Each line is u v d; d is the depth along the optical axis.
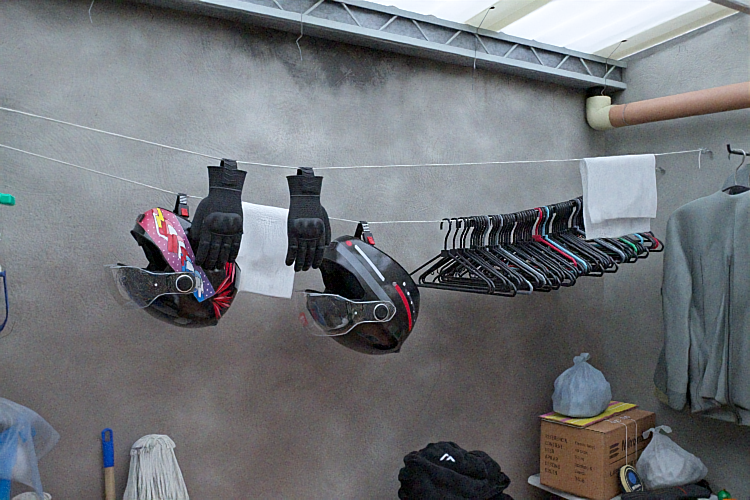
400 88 2.138
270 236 1.637
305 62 1.964
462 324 2.264
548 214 2.086
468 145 2.279
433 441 2.200
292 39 1.943
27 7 1.590
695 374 2.066
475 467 1.833
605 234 2.013
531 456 2.427
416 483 1.810
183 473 1.779
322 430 1.990
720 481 2.192
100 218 1.672
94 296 1.665
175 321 1.482
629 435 2.215
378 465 2.090
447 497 1.777
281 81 1.925
